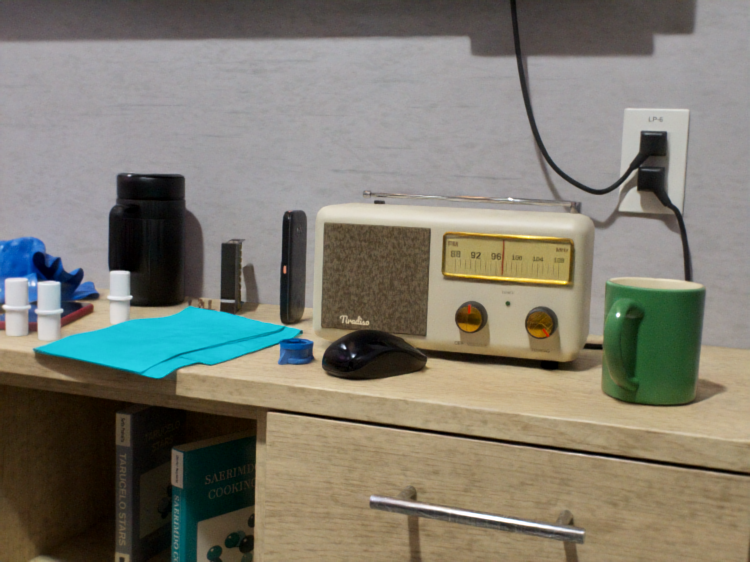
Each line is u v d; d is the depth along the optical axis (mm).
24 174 1419
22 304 1014
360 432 831
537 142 1118
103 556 1141
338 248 979
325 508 849
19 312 1013
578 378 910
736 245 1087
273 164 1278
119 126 1355
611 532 763
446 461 806
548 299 925
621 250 1131
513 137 1163
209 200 1316
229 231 1309
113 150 1362
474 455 797
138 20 1329
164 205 1225
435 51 1187
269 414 860
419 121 1203
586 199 1140
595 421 759
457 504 806
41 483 1134
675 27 1088
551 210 1155
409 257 959
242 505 1014
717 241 1093
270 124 1274
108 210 1374
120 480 1096
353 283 978
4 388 1065
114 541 1185
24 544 1114
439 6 1181
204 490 975
